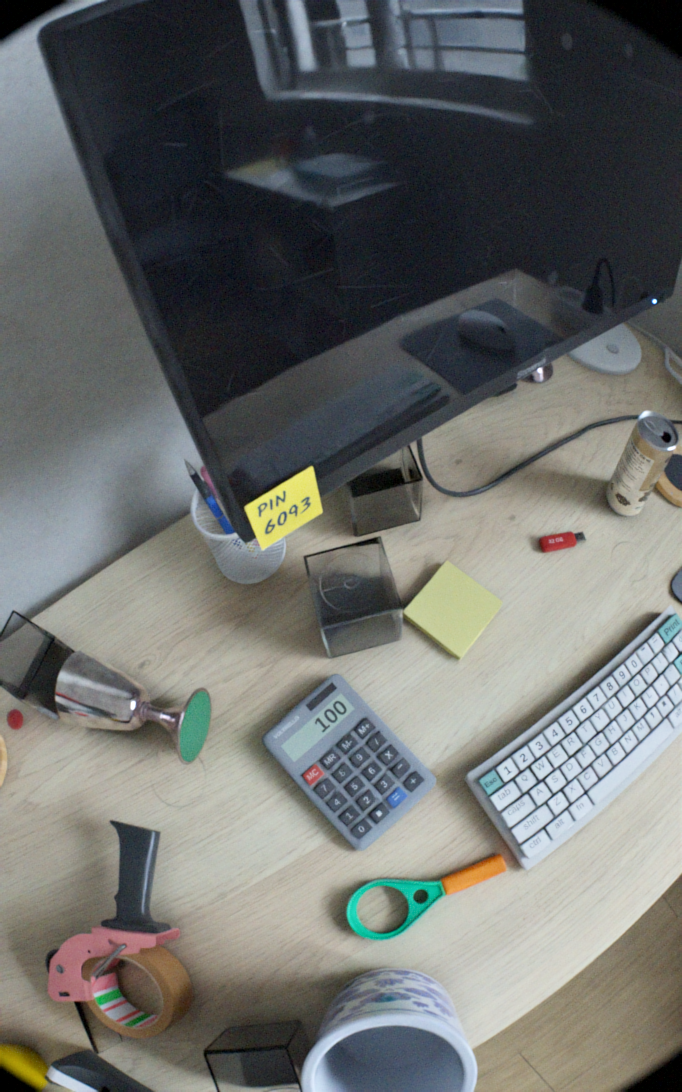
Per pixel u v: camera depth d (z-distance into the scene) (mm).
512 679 510
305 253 229
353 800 459
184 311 218
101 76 120
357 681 529
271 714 521
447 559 583
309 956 398
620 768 431
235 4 119
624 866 399
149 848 424
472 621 535
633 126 254
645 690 462
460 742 487
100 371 471
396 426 361
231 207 192
